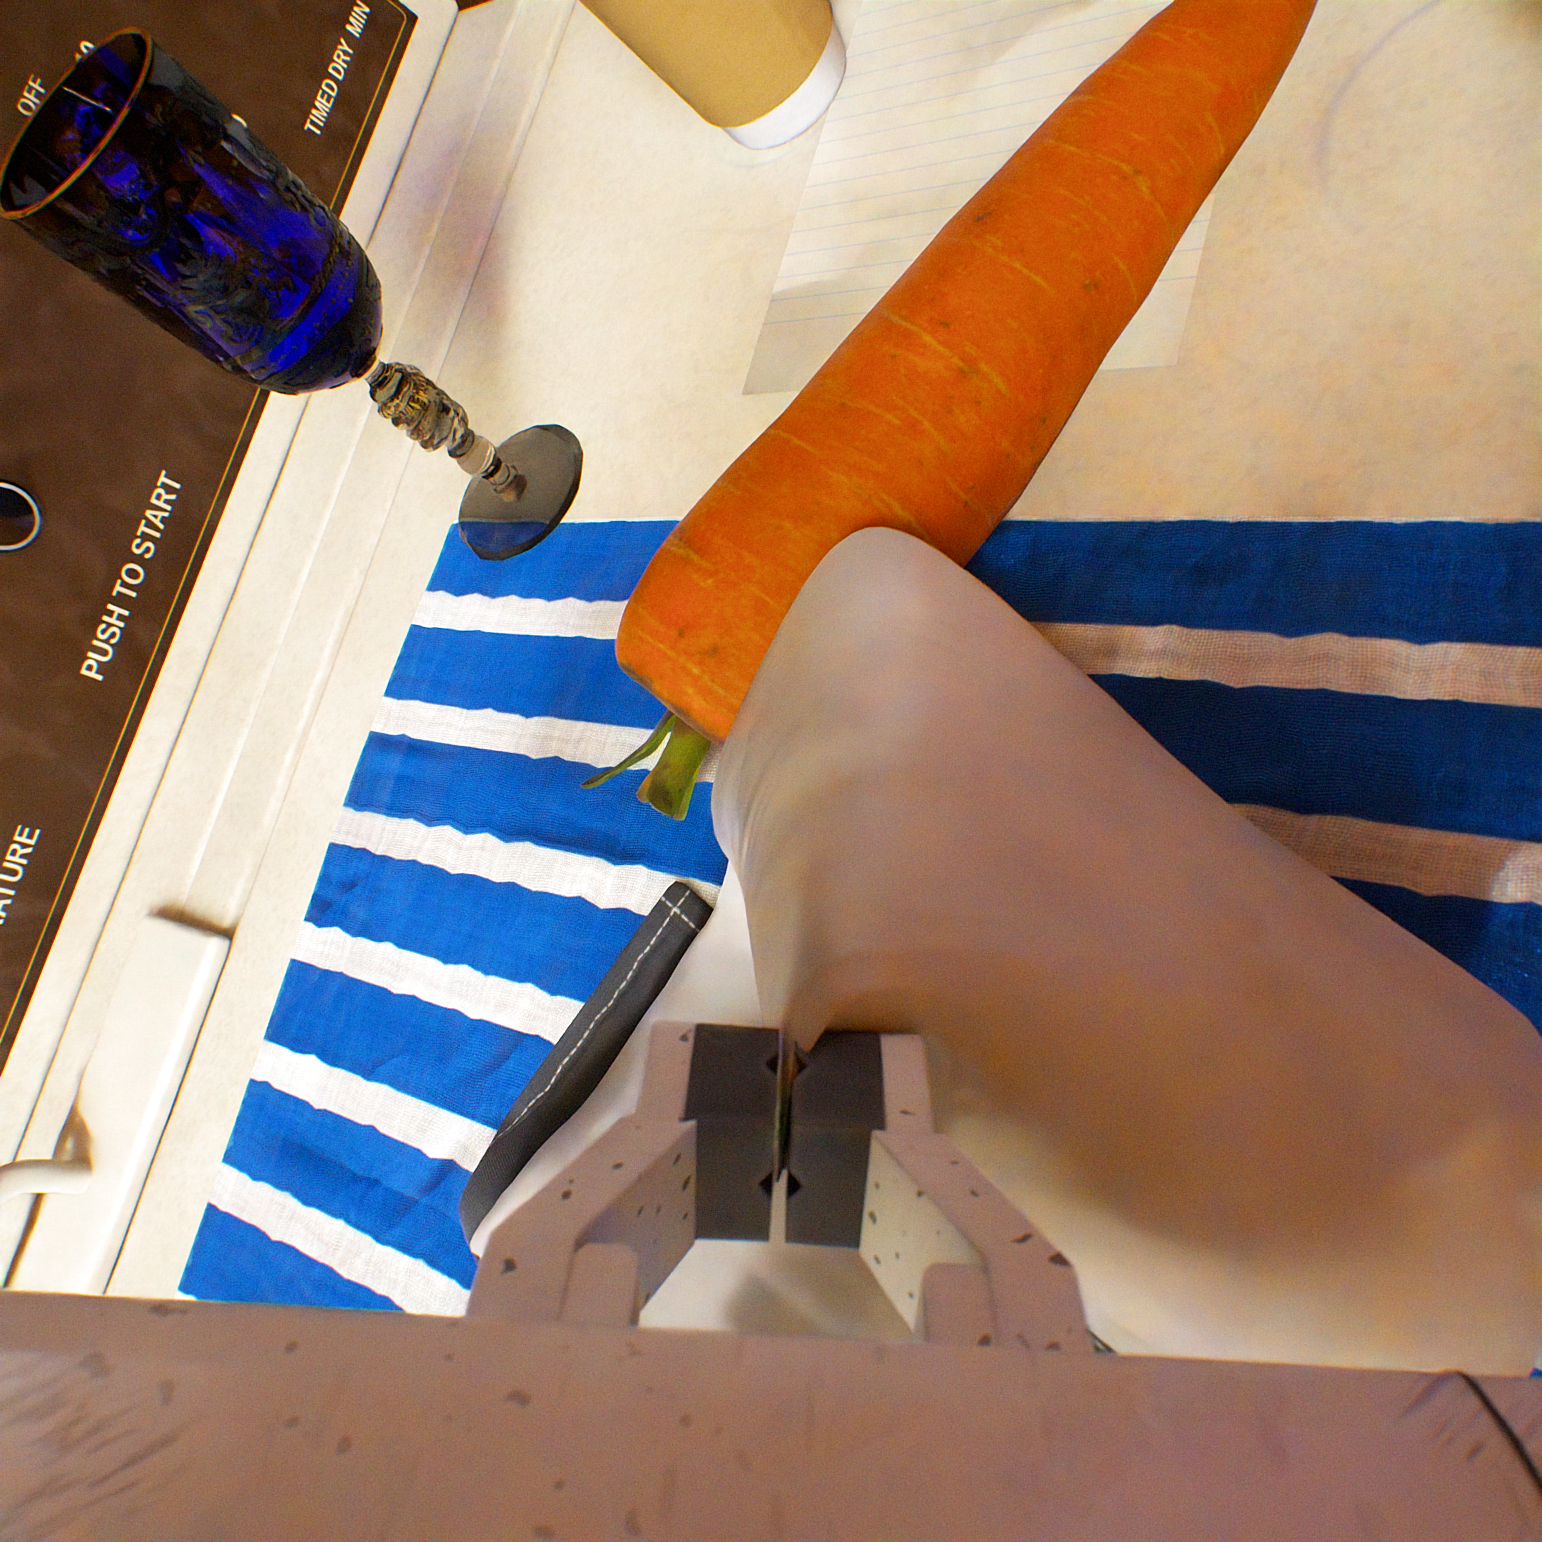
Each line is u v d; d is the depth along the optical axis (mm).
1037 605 288
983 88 349
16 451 417
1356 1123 159
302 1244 343
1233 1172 151
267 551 466
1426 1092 168
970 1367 92
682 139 415
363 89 492
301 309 303
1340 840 238
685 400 374
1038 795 175
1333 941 182
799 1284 212
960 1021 142
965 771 173
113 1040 406
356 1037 358
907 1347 94
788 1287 212
